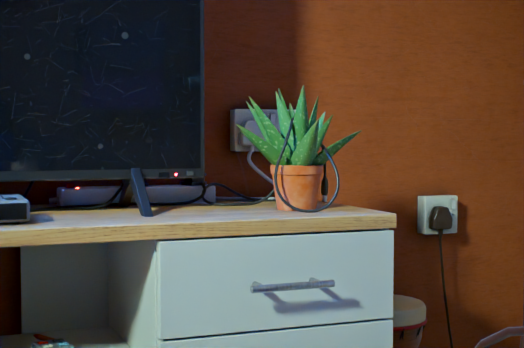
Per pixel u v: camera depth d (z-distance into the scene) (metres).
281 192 1.380
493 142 1.907
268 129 1.367
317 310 1.287
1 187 1.498
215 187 1.554
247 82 1.671
